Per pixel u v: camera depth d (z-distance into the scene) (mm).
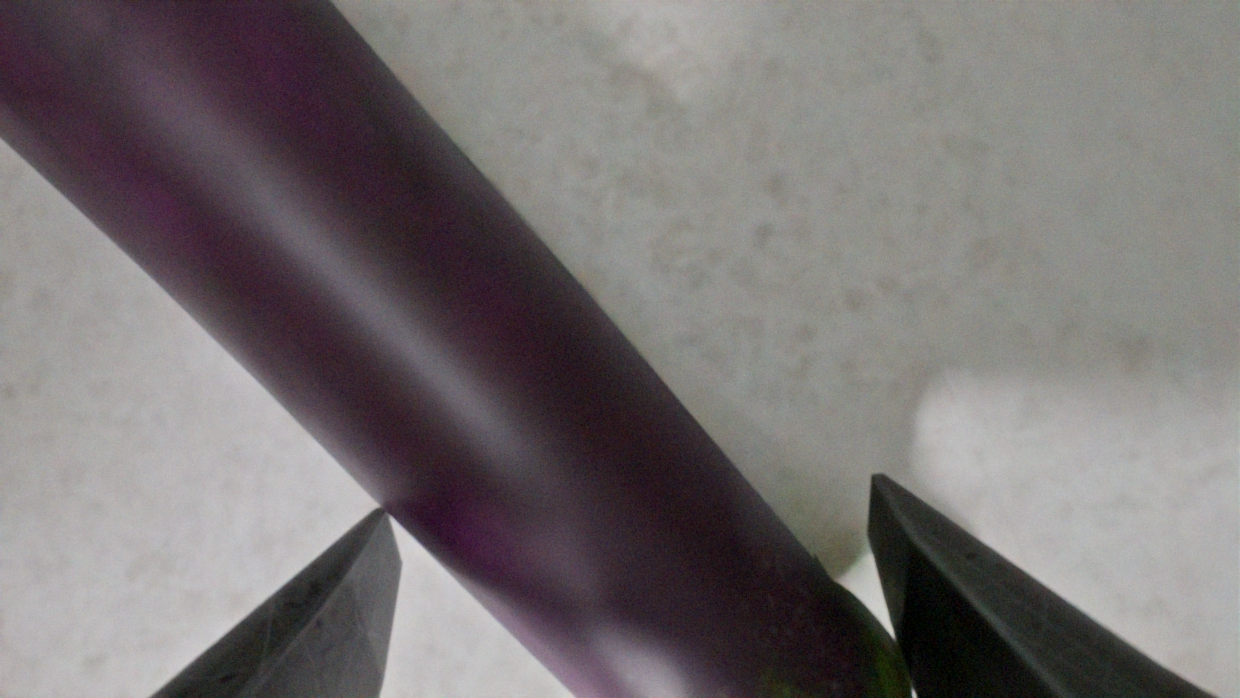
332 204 91
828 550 124
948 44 133
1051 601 75
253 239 91
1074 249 128
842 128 132
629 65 134
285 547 127
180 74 92
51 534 128
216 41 93
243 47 94
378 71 104
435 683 123
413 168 96
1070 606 74
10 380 131
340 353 90
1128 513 123
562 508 85
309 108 94
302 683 81
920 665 90
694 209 131
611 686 86
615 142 133
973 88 132
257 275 91
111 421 130
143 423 130
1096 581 122
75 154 95
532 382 88
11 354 132
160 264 98
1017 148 130
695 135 132
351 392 90
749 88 133
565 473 86
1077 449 124
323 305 90
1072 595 122
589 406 89
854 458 125
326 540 127
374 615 98
